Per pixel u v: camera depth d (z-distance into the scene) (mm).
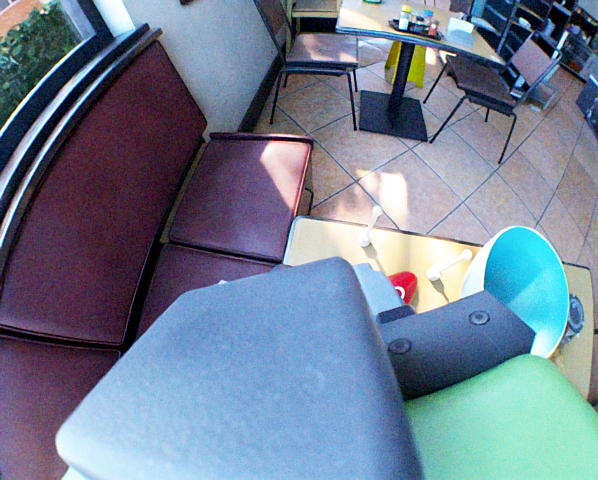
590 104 1159
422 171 1233
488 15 1021
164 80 573
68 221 391
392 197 1192
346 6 818
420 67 1381
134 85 479
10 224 250
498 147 1248
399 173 1243
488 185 1151
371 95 1483
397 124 1353
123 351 637
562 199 1035
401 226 1128
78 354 414
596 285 763
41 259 332
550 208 1031
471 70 919
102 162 457
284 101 1571
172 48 632
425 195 1175
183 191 862
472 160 1228
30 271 306
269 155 817
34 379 278
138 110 517
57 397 323
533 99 1447
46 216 337
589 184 1028
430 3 2616
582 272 279
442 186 1183
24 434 203
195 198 793
